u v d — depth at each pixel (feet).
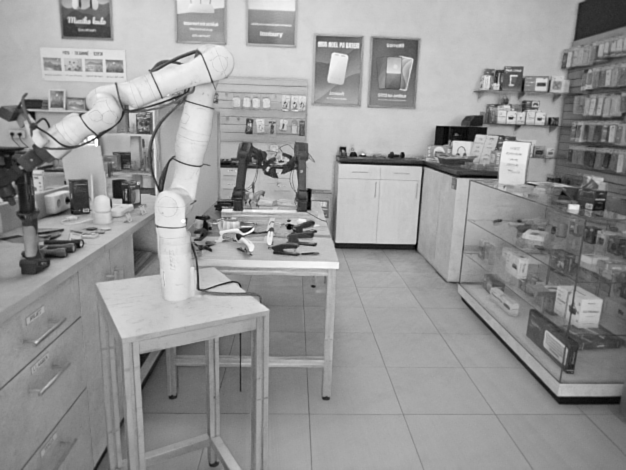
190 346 9.470
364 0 16.637
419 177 16.680
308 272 7.310
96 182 8.426
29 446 4.167
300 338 9.997
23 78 16.705
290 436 6.856
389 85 17.276
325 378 7.694
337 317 11.141
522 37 17.131
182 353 9.176
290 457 6.424
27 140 17.165
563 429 7.212
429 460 6.453
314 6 16.610
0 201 8.086
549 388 8.178
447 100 17.500
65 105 16.598
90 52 16.599
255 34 16.706
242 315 4.369
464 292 12.057
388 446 6.710
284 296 12.365
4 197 3.866
